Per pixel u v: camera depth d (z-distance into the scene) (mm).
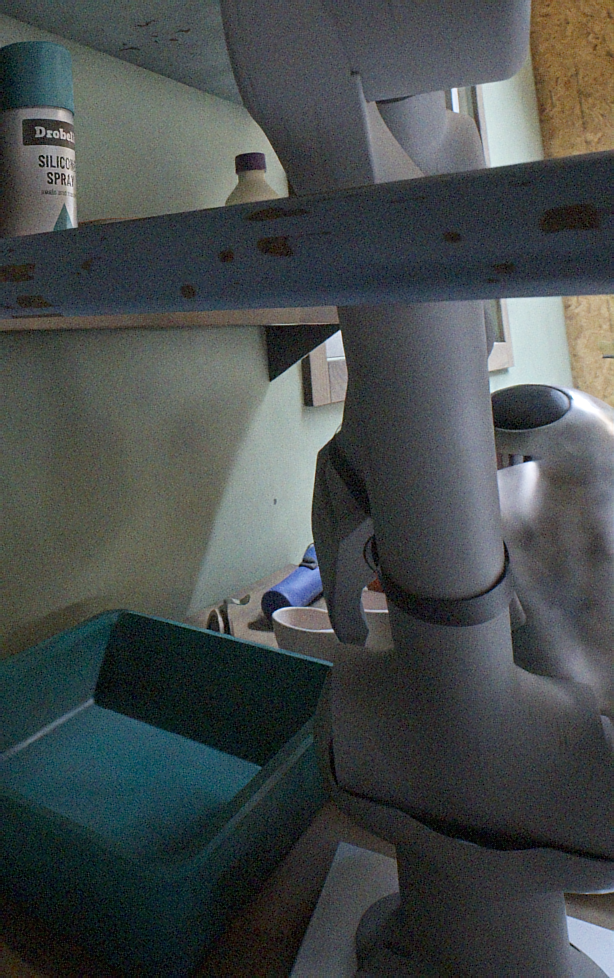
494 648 301
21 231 564
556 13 2545
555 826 311
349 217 148
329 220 151
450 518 274
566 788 310
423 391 254
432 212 137
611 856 305
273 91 220
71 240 199
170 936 354
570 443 566
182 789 507
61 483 707
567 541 547
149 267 179
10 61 586
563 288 129
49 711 593
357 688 358
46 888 395
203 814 481
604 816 303
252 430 966
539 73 2565
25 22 746
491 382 1767
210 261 167
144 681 649
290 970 367
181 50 832
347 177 232
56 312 209
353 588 477
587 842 307
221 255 165
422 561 288
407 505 280
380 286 146
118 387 784
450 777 325
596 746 311
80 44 807
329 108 219
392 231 141
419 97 323
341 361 1153
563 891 313
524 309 2082
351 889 406
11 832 411
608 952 362
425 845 332
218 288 168
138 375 811
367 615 694
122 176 833
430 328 244
